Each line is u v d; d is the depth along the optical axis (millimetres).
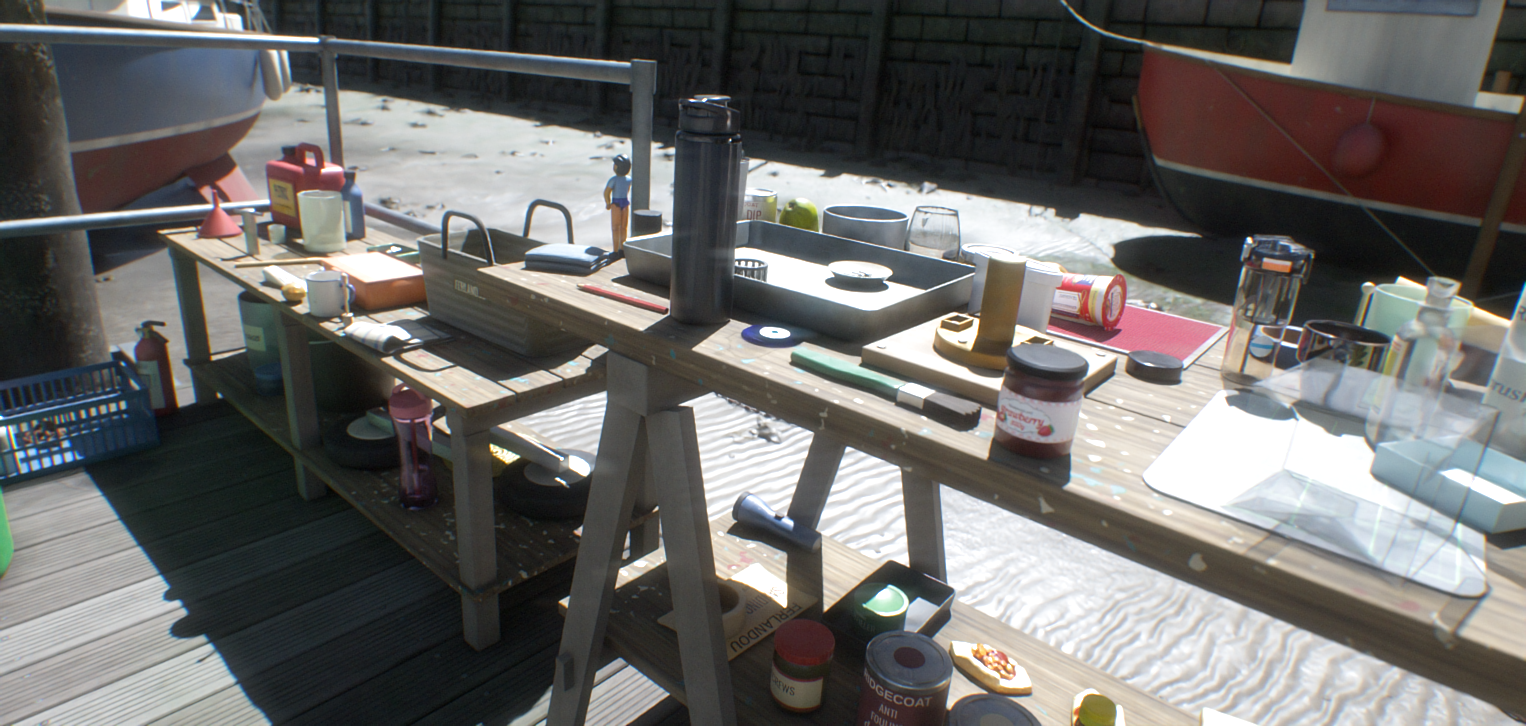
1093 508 619
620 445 1027
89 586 1650
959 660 1214
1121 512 605
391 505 1771
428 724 1389
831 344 914
